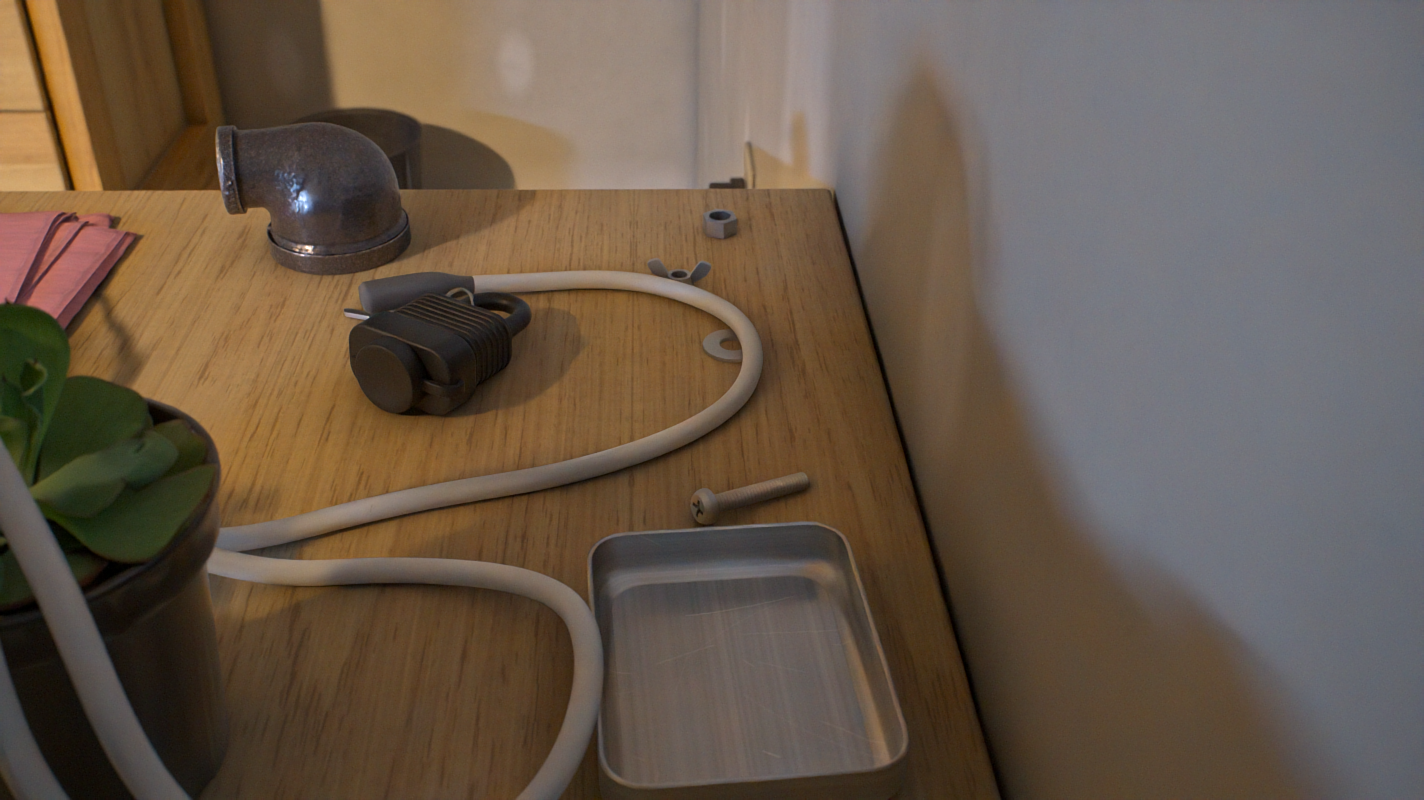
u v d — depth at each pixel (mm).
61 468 319
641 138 2492
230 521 444
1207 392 227
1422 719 164
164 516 301
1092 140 284
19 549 274
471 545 435
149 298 567
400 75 2408
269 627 402
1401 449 168
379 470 468
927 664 393
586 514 450
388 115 2305
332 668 388
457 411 500
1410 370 166
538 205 649
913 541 440
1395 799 171
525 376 521
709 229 621
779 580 420
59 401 328
